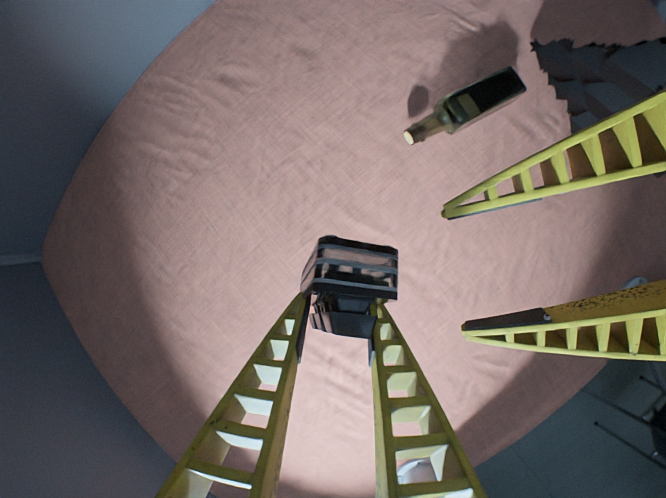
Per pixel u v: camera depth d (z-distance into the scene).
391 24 0.277
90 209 0.367
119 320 0.383
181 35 0.312
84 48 0.212
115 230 0.362
